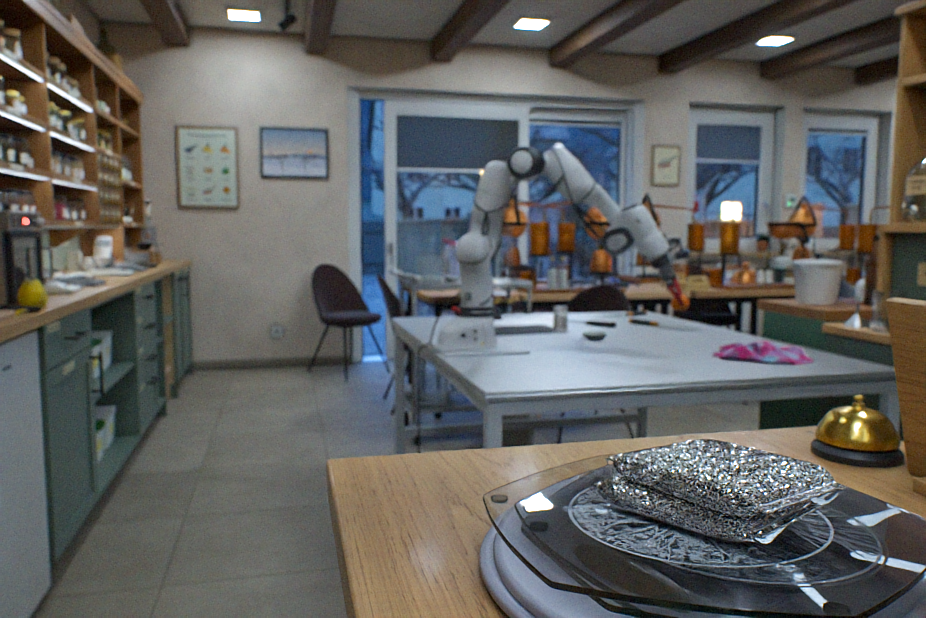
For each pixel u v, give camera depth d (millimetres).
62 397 2470
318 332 6230
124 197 5649
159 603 2292
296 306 6167
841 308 2737
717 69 6841
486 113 6524
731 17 5502
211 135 5873
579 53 5984
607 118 6889
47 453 2306
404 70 6186
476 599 466
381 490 658
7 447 1975
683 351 2536
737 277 5351
